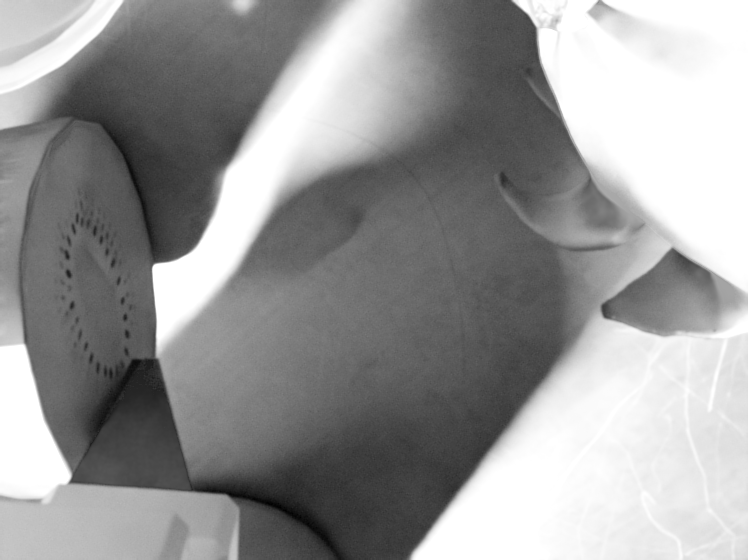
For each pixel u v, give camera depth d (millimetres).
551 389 219
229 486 237
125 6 196
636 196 127
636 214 135
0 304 160
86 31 199
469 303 213
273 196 208
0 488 175
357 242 210
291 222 210
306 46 195
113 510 121
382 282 213
